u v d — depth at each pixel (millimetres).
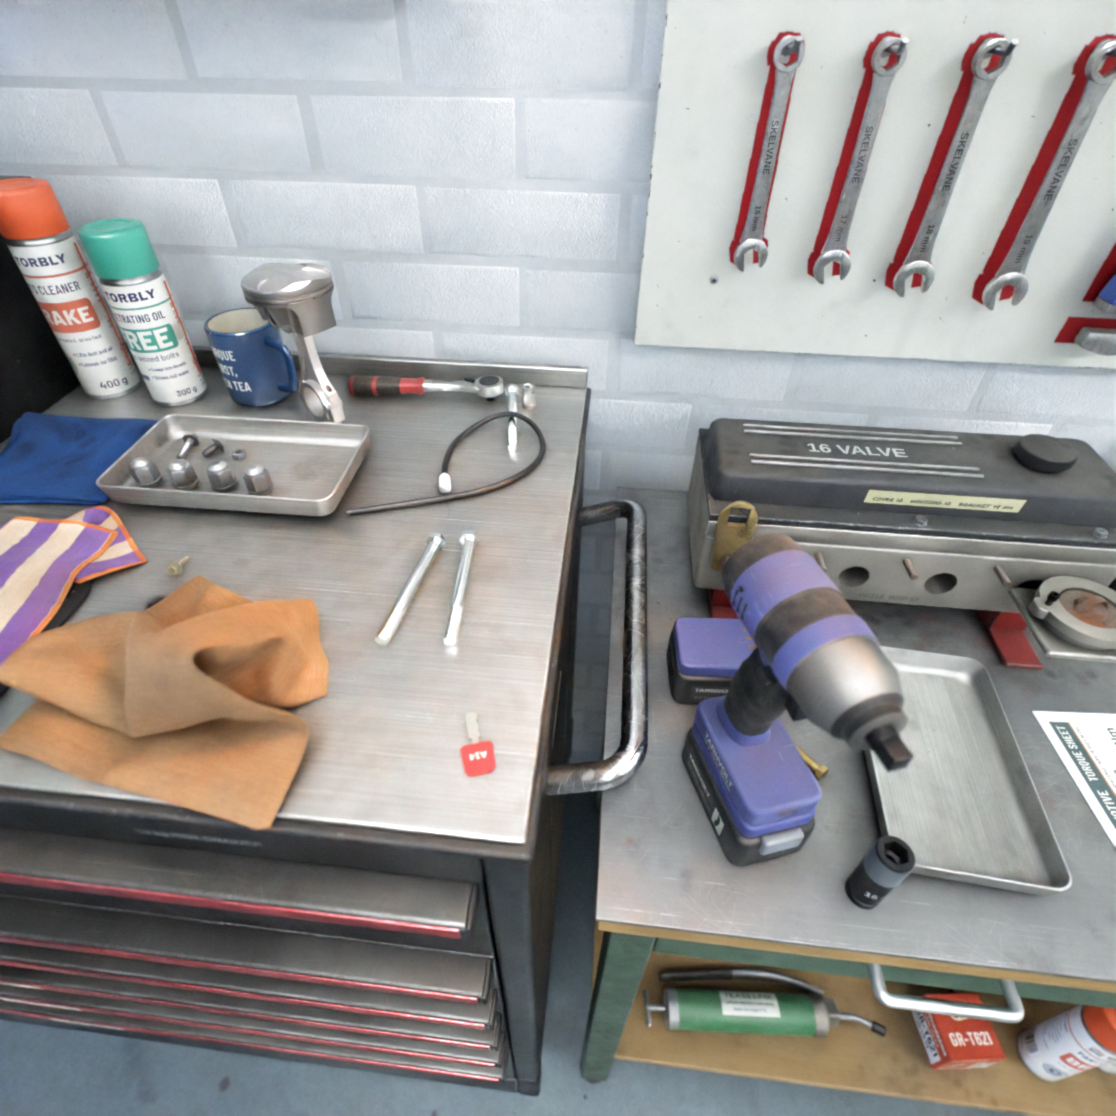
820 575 438
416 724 464
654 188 692
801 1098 1132
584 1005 1232
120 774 428
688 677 645
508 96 678
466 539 594
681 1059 1012
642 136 688
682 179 684
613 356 859
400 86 682
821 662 393
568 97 673
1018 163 643
